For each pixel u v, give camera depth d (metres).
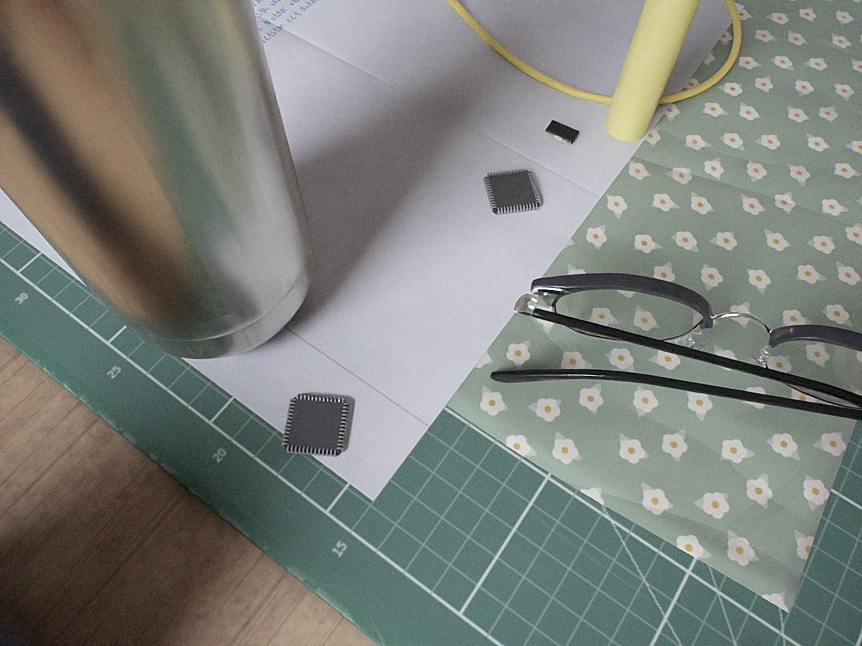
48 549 0.197
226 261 0.166
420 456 0.209
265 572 0.195
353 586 0.190
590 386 0.221
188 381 0.219
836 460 0.210
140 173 0.130
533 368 0.223
